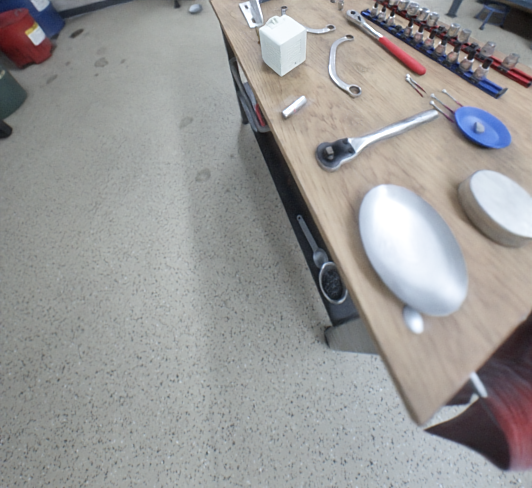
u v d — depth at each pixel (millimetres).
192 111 1391
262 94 445
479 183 272
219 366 681
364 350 345
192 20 2197
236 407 628
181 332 738
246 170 1100
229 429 605
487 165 316
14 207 1070
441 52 458
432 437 572
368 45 524
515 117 364
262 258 855
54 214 1032
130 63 1792
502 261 245
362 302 232
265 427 602
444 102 396
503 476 530
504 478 528
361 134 366
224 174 1096
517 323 214
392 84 435
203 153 1184
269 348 698
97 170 1168
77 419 636
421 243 252
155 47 1922
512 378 241
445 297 218
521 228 238
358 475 546
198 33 2021
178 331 740
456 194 294
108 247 923
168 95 1506
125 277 850
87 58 1893
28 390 680
